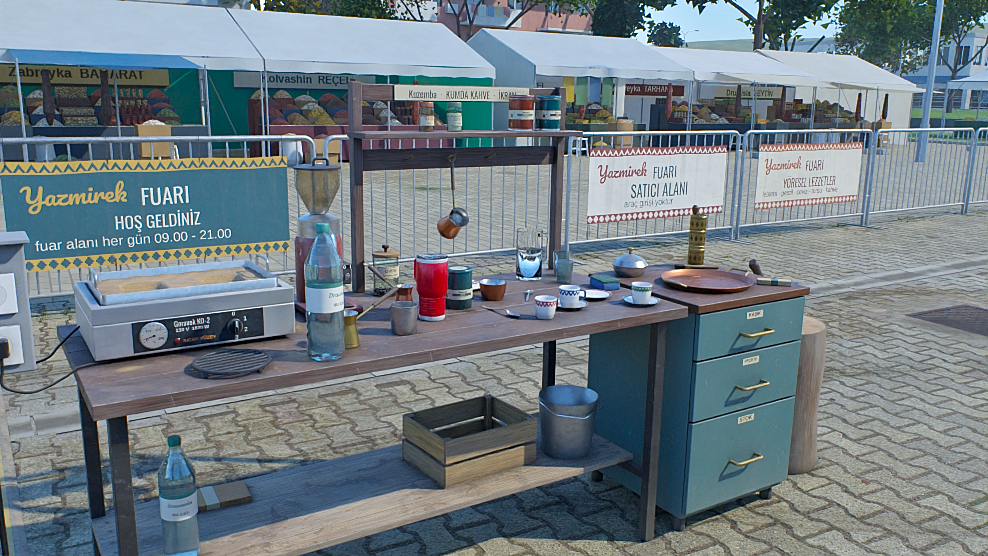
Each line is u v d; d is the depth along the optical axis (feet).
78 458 10.475
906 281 21.804
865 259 24.666
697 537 8.829
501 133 8.653
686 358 8.470
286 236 19.034
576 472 8.517
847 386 13.634
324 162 19.209
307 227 7.459
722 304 8.378
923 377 14.125
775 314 8.894
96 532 7.146
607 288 8.752
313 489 7.991
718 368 8.558
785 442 9.433
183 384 5.743
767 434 9.222
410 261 20.984
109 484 9.803
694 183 25.984
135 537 5.798
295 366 6.162
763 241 27.490
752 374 8.878
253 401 12.481
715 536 8.856
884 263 24.095
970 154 34.557
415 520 7.538
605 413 9.677
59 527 8.802
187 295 6.418
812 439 10.408
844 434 11.666
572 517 9.200
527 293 8.517
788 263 23.850
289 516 7.474
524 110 8.815
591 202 23.871
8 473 9.929
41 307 17.304
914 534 8.977
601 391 9.698
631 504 9.520
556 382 13.555
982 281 21.877
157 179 17.340
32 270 16.452
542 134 8.936
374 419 11.893
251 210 18.492
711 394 8.577
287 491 7.941
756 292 8.805
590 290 8.592
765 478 9.358
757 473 9.260
